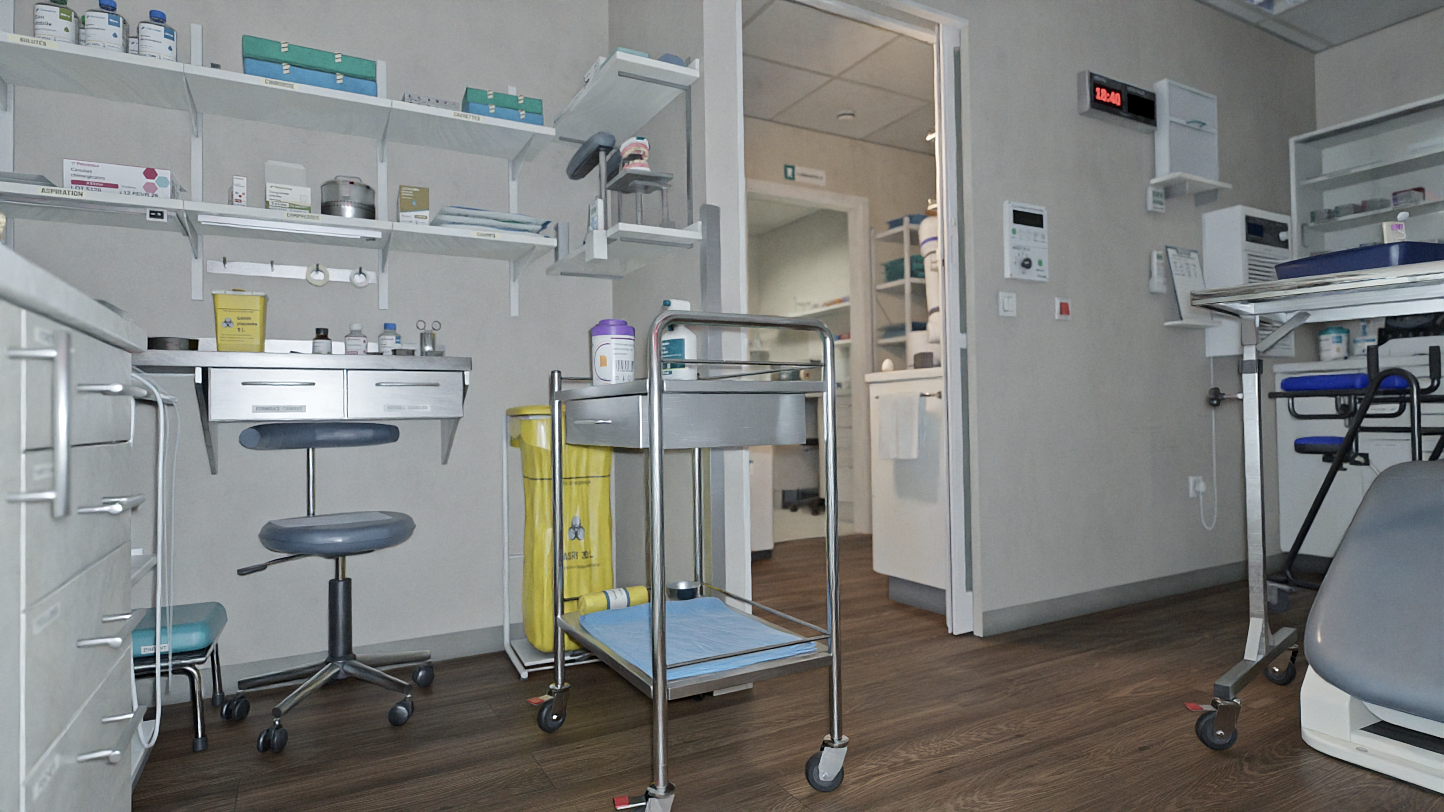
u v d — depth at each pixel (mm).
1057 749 1639
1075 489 2722
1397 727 1591
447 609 2335
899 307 4854
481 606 2384
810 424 6104
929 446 2788
